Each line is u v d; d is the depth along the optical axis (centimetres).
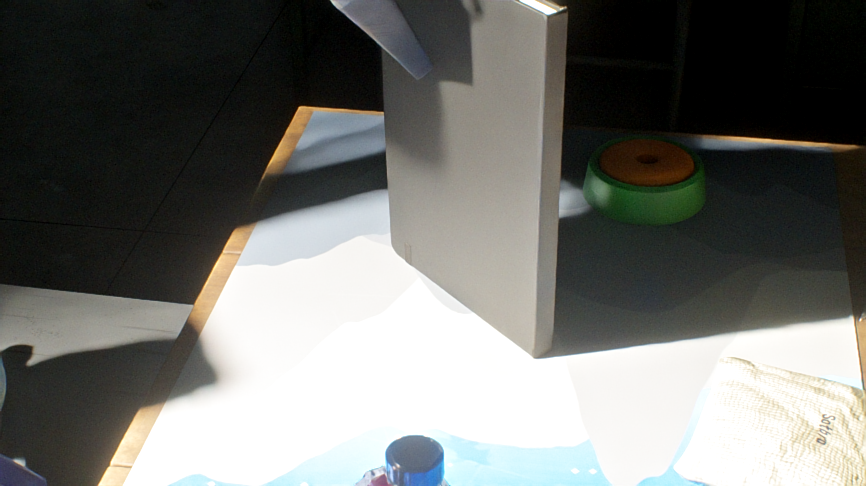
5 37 305.1
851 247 94.1
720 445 73.8
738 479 72.6
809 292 89.6
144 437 78.8
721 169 102.4
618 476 75.7
